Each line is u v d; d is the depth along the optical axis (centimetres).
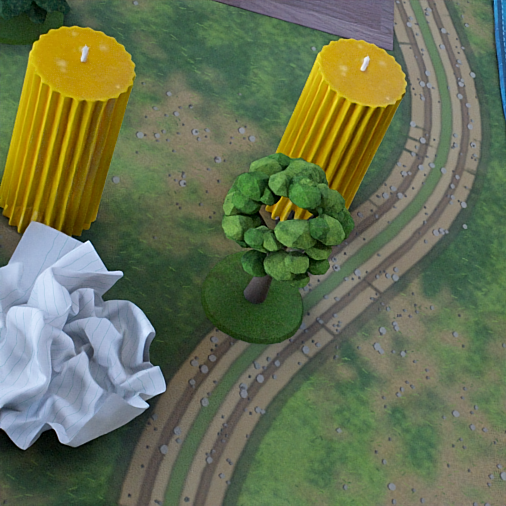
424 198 107.3
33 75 82.6
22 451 82.0
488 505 91.4
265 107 107.4
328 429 90.7
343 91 90.8
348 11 118.1
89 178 89.0
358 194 105.1
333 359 94.4
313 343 94.7
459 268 104.0
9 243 91.0
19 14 99.4
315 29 115.2
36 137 85.7
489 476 92.9
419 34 119.7
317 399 91.9
